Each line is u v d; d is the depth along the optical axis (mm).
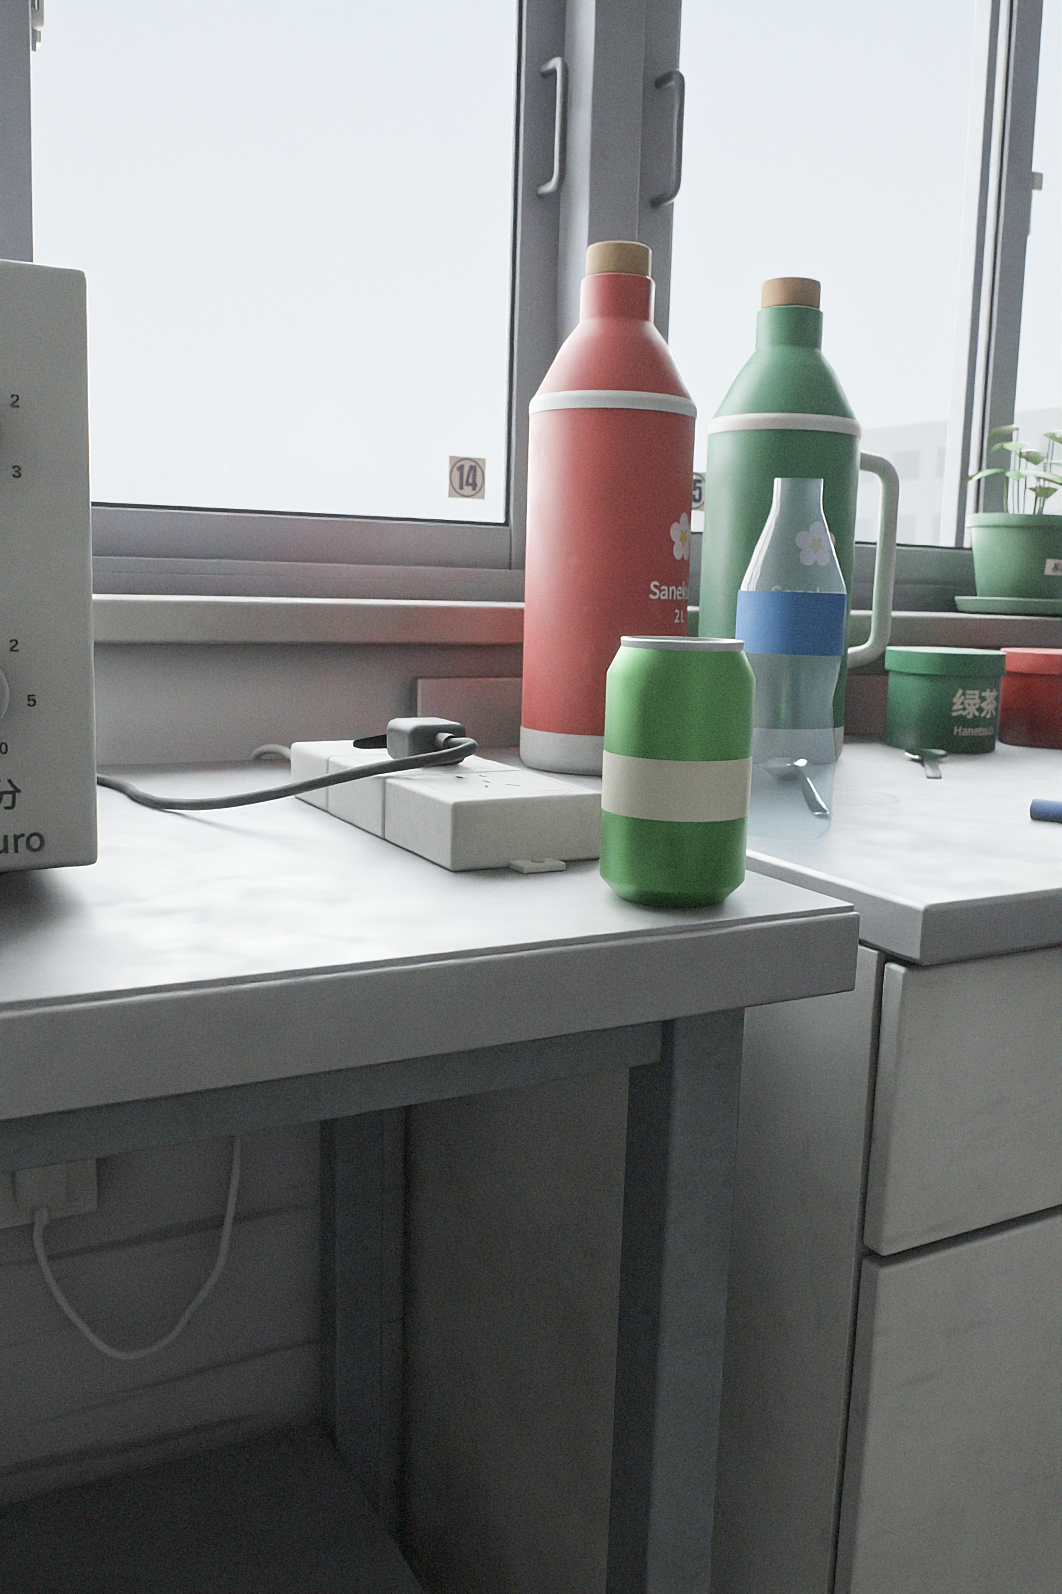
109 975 463
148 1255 1077
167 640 965
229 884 606
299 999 477
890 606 1141
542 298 1286
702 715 565
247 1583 917
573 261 1271
